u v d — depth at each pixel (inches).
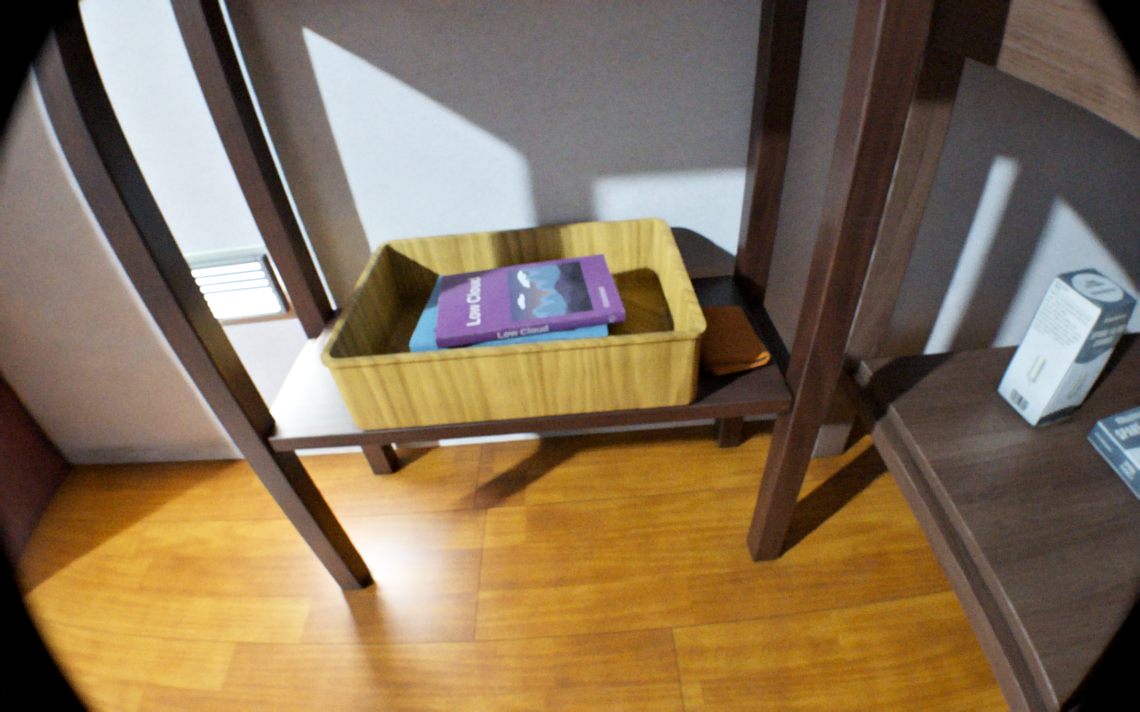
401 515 30.70
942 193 25.05
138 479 33.66
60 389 30.37
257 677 23.56
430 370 18.05
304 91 20.98
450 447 34.55
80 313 26.94
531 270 22.69
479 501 31.15
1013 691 15.13
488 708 22.41
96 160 12.74
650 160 23.62
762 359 20.96
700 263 27.04
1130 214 25.85
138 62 19.50
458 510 30.75
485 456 33.77
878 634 23.47
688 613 25.23
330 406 21.12
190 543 29.63
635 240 24.66
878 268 23.56
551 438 34.56
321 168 23.07
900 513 28.35
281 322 28.10
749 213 23.27
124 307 26.90
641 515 29.70
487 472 32.77
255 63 20.12
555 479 32.01
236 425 19.17
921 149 20.12
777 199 22.79
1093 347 19.49
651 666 23.43
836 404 28.98
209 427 32.89
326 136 22.21
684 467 32.05
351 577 26.28
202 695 22.75
